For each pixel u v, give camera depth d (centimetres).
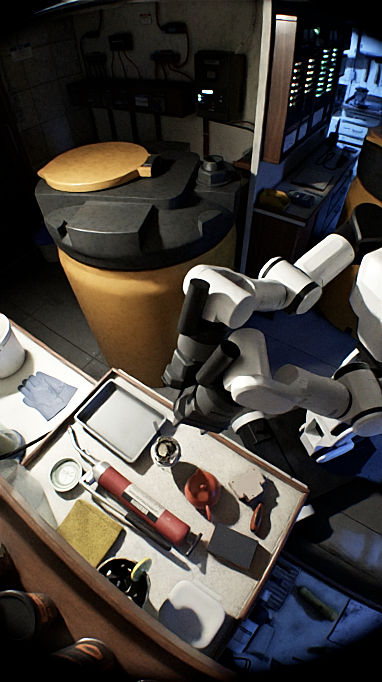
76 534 73.0
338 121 338.7
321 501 156.0
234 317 48.7
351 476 147.6
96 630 34.7
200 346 54.3
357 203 175.0
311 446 141.9
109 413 95.0
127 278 131.4
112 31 210.3
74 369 118.1
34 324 244.0
